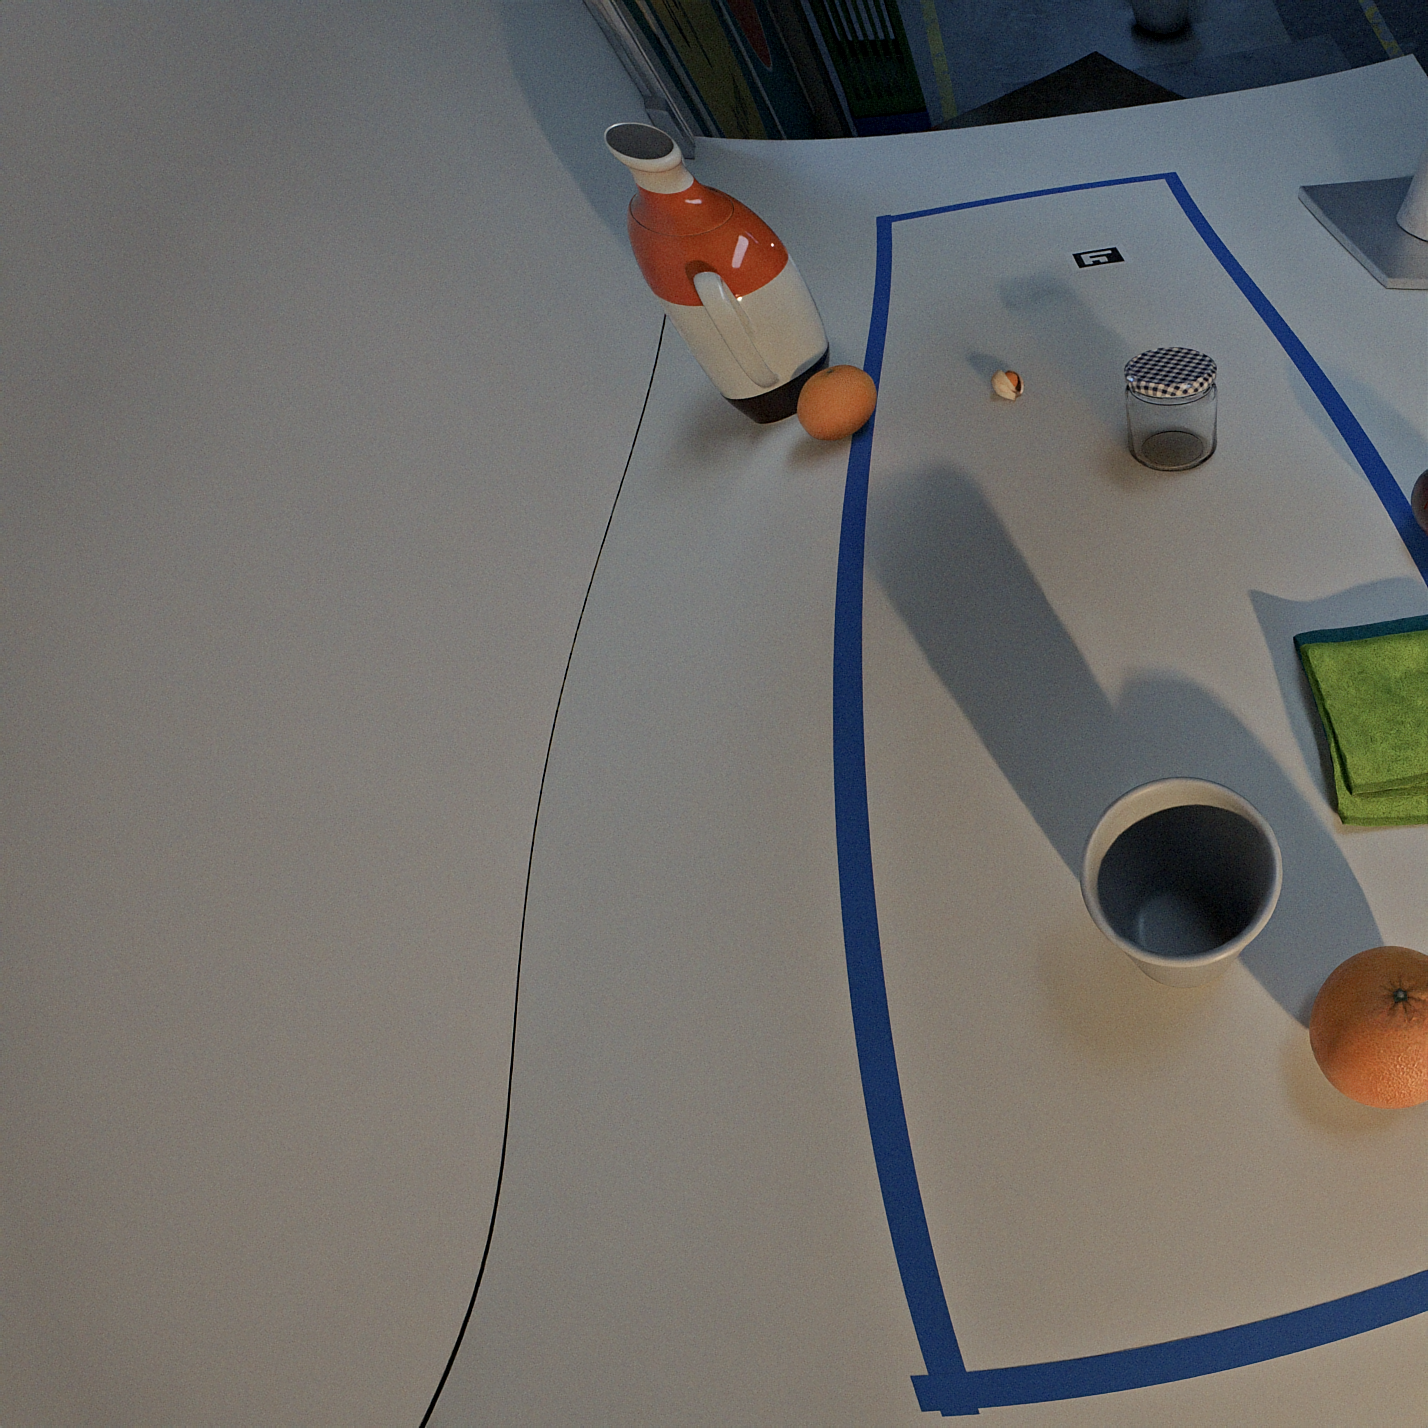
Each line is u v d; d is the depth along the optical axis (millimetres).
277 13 452
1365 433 531
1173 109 859
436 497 394
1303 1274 334
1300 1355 320
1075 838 412
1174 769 425
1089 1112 363
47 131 346
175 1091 264
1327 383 558
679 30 1322
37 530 286
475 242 489
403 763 339
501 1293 320
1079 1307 330
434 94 519
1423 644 432
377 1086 302
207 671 297
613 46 766
